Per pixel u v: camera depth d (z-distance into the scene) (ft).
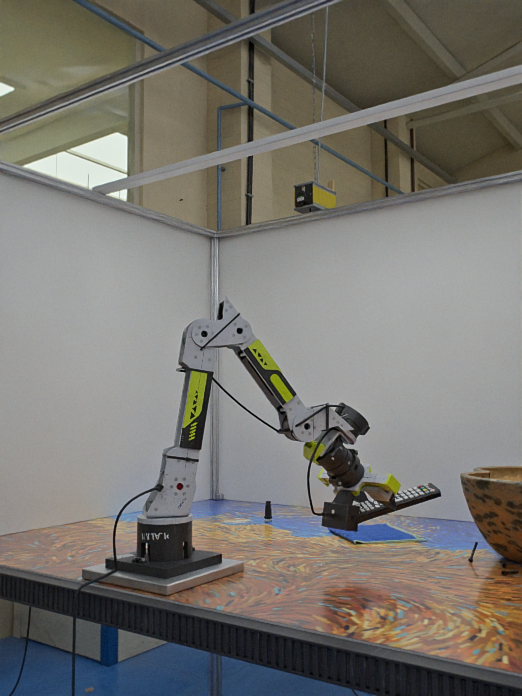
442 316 5.750
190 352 3.840
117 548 4.510
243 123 14.941
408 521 5.529
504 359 5.430
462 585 3.518
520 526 3.729
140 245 6.348
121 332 6.091
